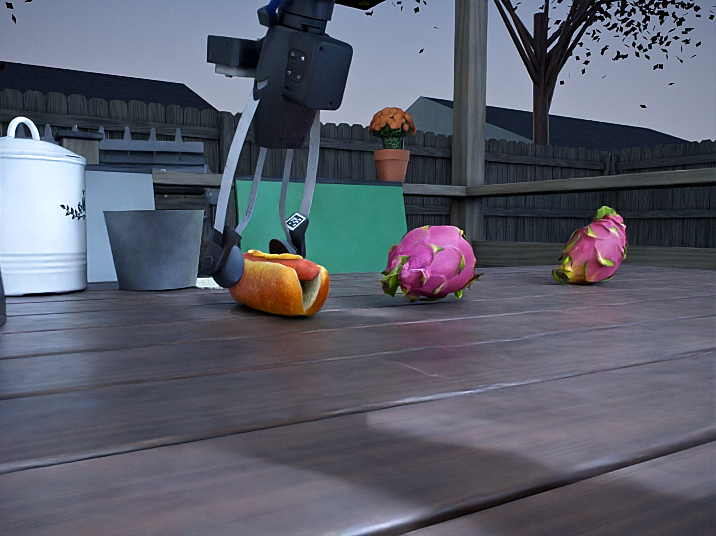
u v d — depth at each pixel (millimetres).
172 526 160
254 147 5568
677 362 362
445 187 2260
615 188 1794
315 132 571
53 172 673
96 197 1363
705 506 174
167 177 1752
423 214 6580
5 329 457
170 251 729
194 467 199
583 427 243
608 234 841
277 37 490
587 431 238
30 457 207
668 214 7333
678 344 419
